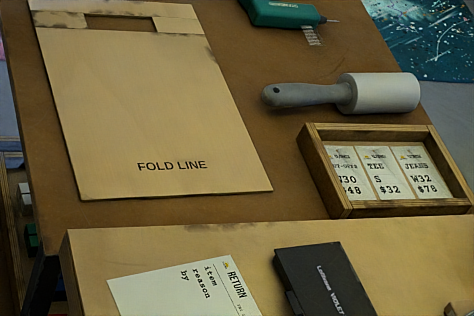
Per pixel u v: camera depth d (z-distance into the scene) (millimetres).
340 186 949
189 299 714
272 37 1151
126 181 883
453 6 3178
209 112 999
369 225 848
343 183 982
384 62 1201
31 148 877
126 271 713
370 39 1229
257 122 1023
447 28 3056
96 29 1040
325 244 790
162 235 752
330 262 777
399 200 966
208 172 932
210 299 722
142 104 970
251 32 1143
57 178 861
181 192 899
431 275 830
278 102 1018
